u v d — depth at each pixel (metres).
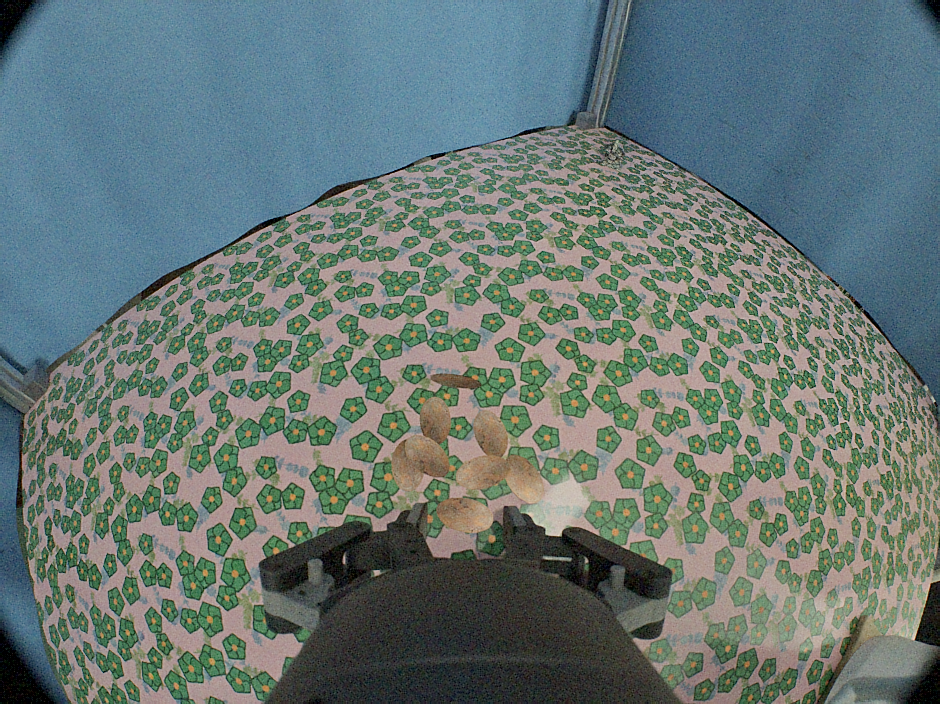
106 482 0.162
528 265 0.311
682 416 0.228
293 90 0.263
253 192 0.312
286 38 0.219
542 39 0.387
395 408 0.225
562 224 0.352
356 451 0.206
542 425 0.223
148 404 0.207
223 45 0.181
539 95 0.470
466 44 0.329
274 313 0.267
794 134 0.308
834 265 0.344
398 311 0.273
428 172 0.407
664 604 0.079
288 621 0.074
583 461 0.209
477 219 0.349
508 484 0.199
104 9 0.078
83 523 0.137
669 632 0.142
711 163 0.445
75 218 0.176
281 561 0.082
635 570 0.090
